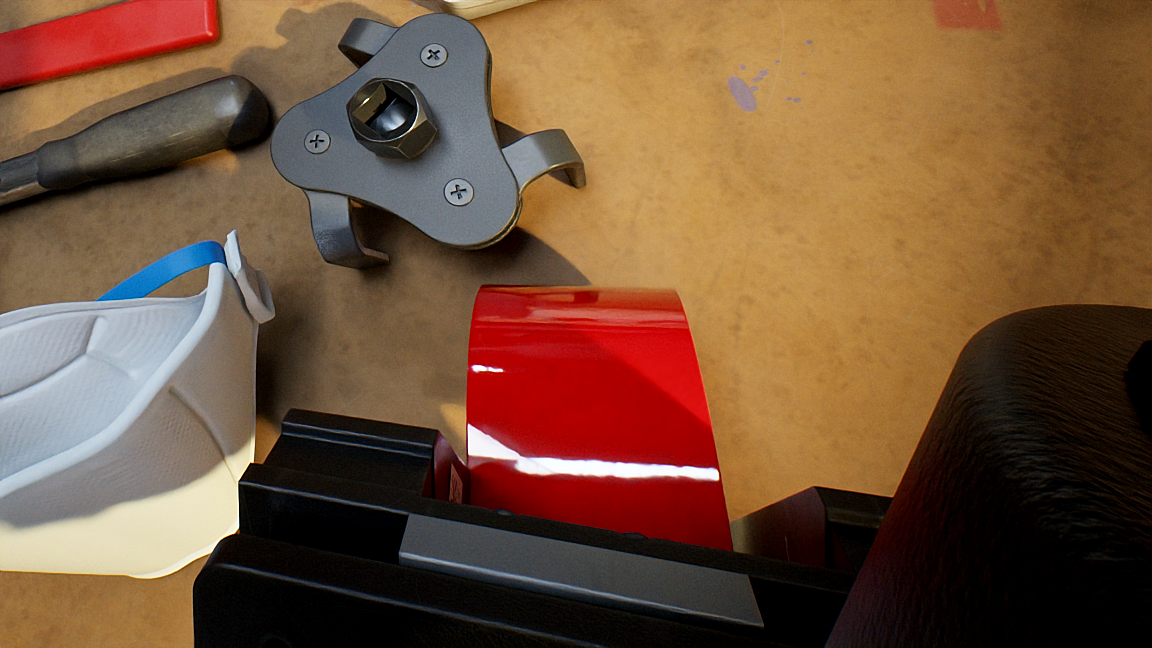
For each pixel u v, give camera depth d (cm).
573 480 16.8
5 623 28.6
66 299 33.4
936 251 24.4
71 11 40.3
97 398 21.9
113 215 34.4
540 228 28.4
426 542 10.2
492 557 9.9
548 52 31.2
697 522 15.8
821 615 9.3
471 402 18.3
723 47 29.1
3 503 21.8
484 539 10.2
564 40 31.2
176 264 24.6
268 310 26.5
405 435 12.9
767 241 26.0
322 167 27.0
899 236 24.9
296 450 12.8
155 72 37.0
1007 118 25.3
